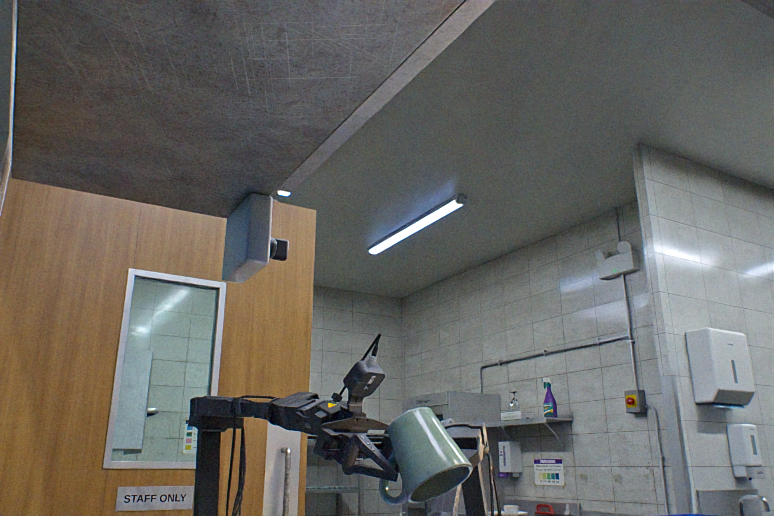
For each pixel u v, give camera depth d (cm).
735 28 246.8
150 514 171.2
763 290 354.5
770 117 309.3
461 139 331.0
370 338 613.3
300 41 58.9
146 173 85.5
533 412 445.6
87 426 168.8
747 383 302.3
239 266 90.7
